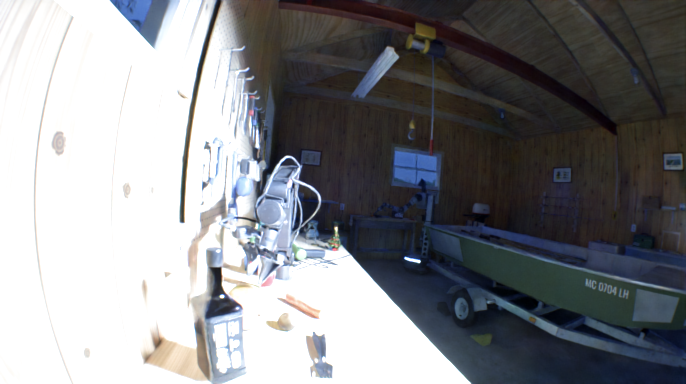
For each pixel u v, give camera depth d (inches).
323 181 184.73
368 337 25.18
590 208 135.23
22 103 4.45
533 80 88.26
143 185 16.54
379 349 22.92
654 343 29.54
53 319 6.42
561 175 163.21
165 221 20.90
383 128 191.95
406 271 167.20
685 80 43.26
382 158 193.01
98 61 8.83
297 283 39.57
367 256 194.79
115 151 12.41
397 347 23.33
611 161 117.33
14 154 4.53
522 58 134.89
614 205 114.81
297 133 178.93
